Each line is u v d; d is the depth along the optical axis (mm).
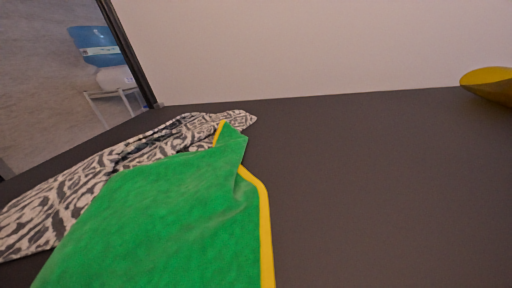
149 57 376
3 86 719
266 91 369
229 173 140
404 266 84
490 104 232
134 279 85
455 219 101
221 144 190
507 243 88
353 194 125
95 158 157
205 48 352
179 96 402
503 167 132
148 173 142
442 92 292
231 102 379
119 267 85
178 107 390
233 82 371
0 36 734
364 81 334
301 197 128
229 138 213
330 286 80
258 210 121
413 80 321
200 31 341
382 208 113
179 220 103
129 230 97
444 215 104
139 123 320
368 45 310
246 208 120
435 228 98
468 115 211
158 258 92
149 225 100
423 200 115
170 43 358
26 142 753
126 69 1045
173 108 387
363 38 307
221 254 97
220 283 85
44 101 830
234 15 322
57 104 874
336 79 340
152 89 405
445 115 218
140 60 382
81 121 960
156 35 356
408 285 78
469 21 277
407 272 82
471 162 141
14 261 108
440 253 87
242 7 315
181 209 109
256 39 332
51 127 838
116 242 92
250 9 314
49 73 865
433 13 280
